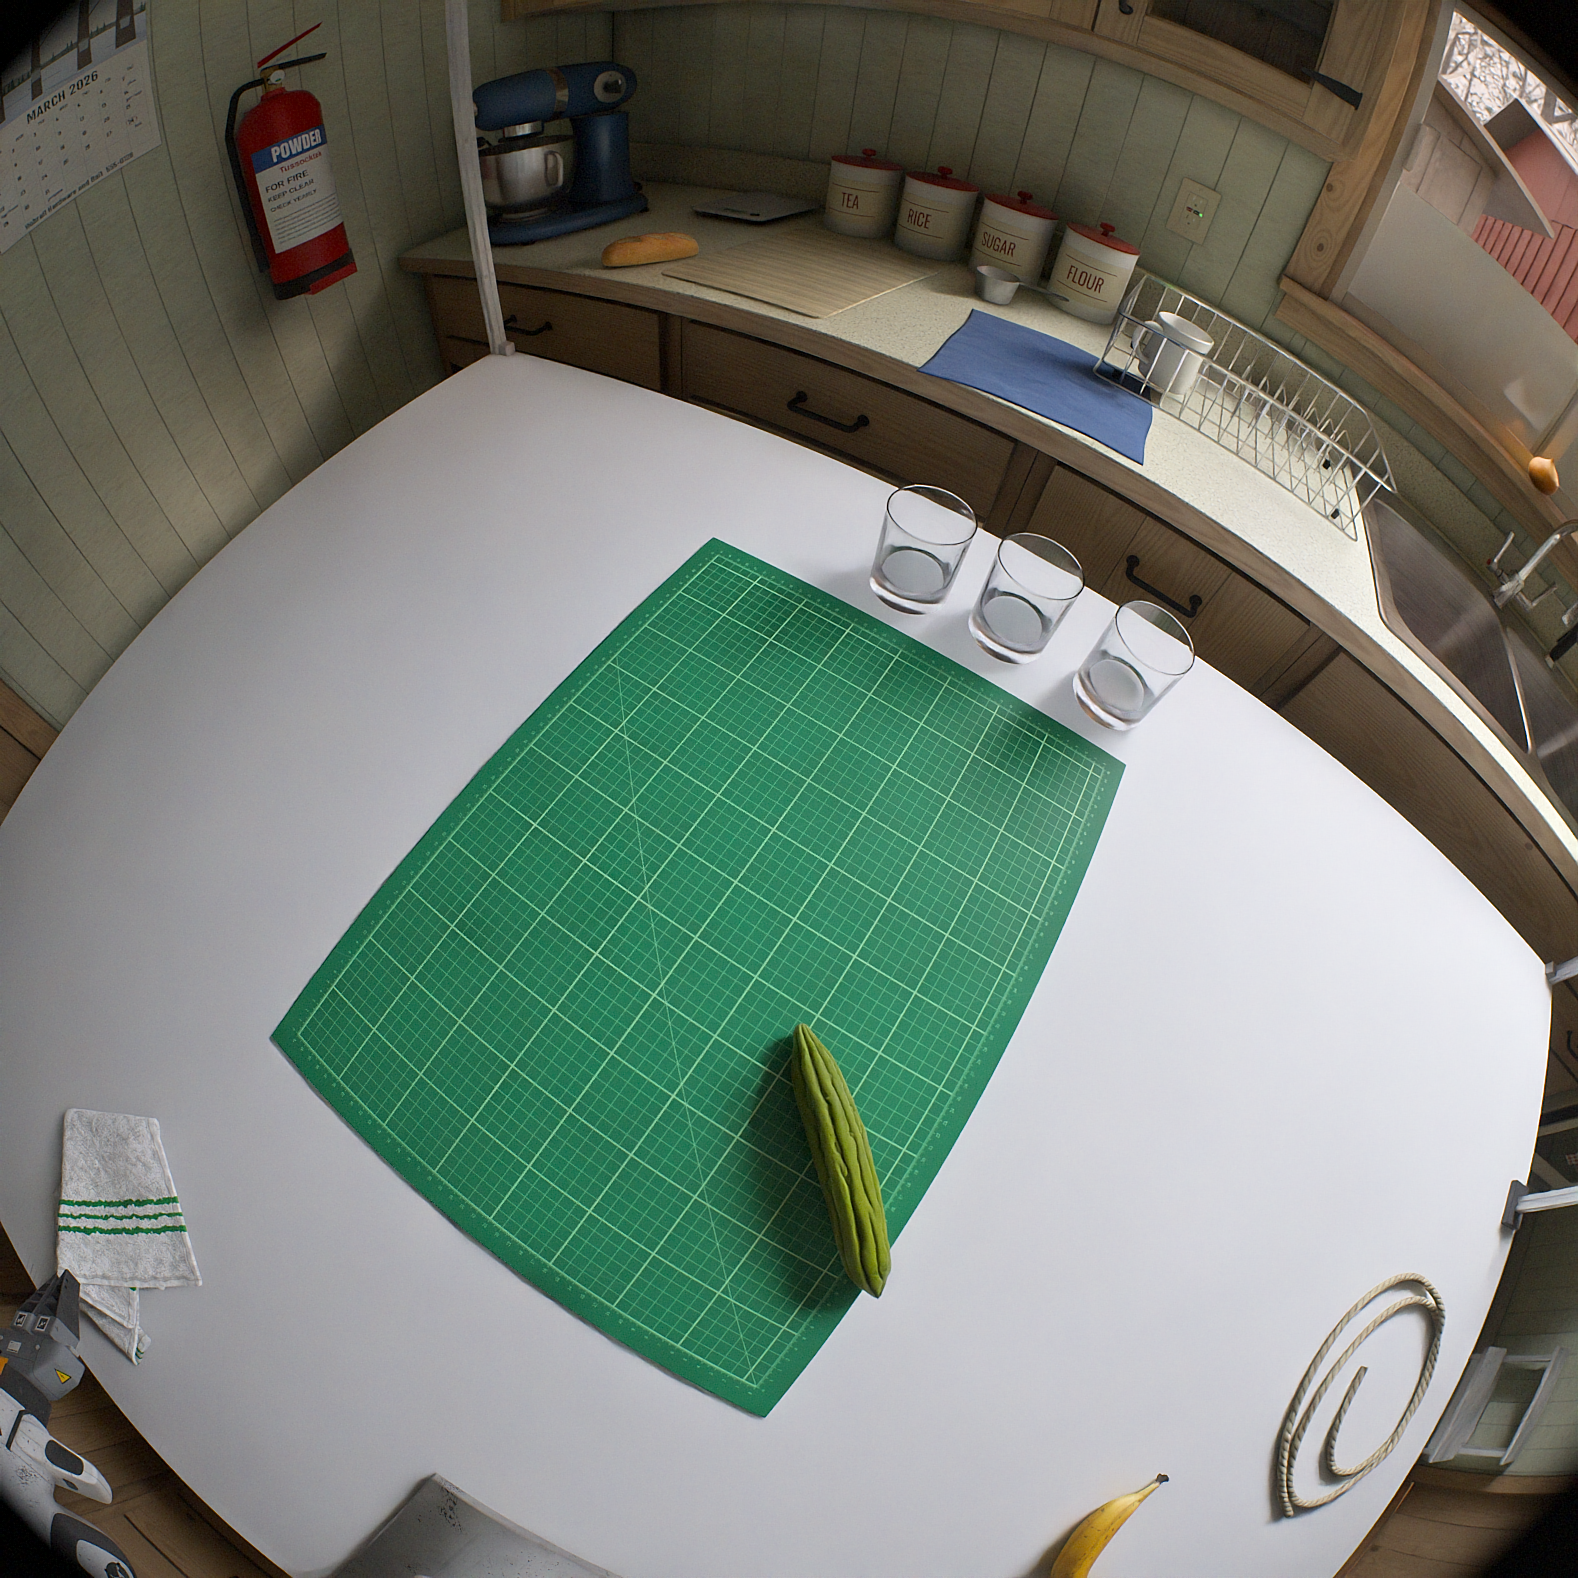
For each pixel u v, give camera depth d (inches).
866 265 32.58
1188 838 20.76
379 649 21.65
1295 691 28.11
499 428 28.16
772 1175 15.21
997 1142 15.99
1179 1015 17.86
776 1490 10.73
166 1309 9.79
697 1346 12.82
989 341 28.71
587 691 21.29
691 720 21.08
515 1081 15.68
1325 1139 15.80
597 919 17.95
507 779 19.63
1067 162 28.42
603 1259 13.75
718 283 29.41
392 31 17.05
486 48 23.81
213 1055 14.50
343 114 20.65
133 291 17.79
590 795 19.63
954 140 30.87
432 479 26.19
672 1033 16.73
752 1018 17.09
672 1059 16.41
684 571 24.01
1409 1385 9.70
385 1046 15.59
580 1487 10.20
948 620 24.11
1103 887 19.69
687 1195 14.79
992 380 26.42
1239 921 19.44
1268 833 21.16
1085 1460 10.96
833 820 19.91
